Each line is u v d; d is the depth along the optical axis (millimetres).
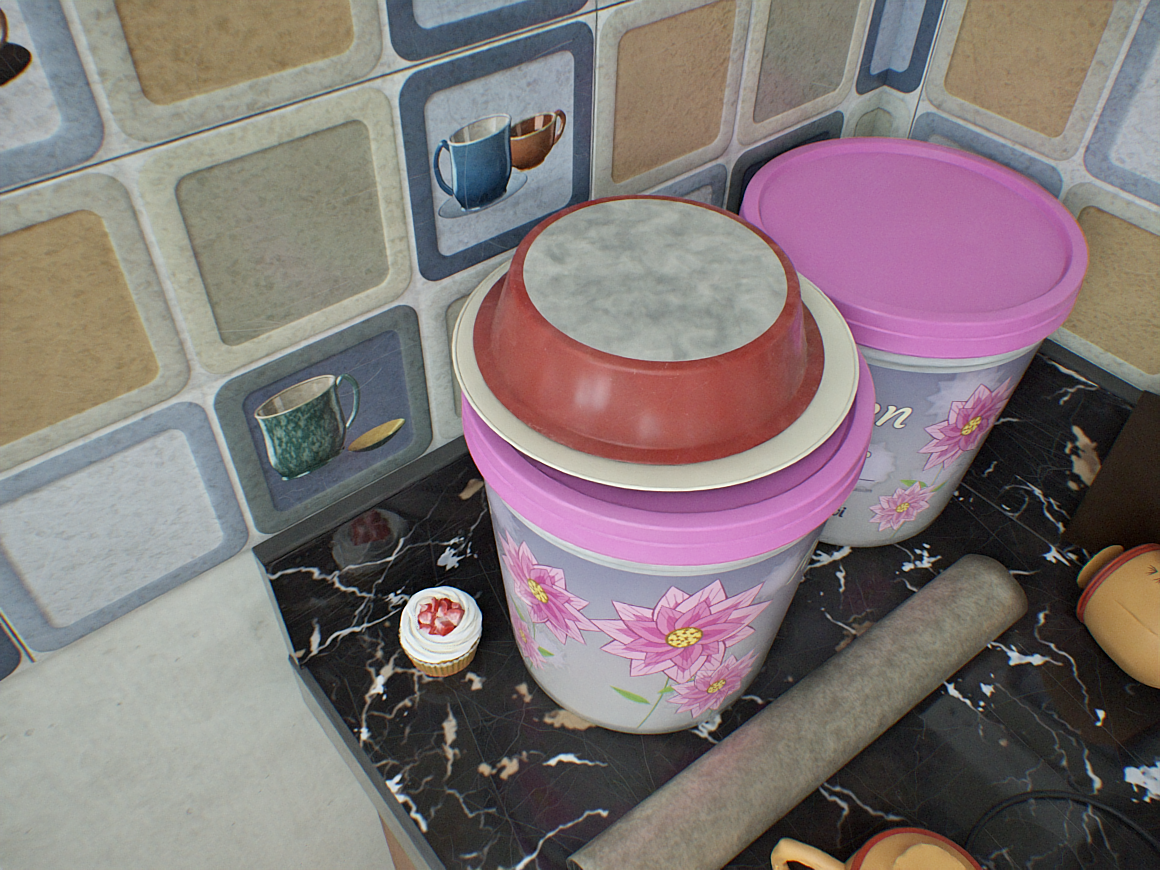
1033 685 770
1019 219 758
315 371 620
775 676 771
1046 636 803
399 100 546
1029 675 776
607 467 534
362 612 776
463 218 630
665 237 608
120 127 454
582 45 612
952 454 776
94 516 571
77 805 714
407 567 782
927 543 872
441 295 655
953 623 757
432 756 716
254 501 648
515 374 570
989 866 667
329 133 530
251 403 600
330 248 574
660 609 585
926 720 746
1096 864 669
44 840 711
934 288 689
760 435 555
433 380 698
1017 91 781
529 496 545
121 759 717
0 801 659
